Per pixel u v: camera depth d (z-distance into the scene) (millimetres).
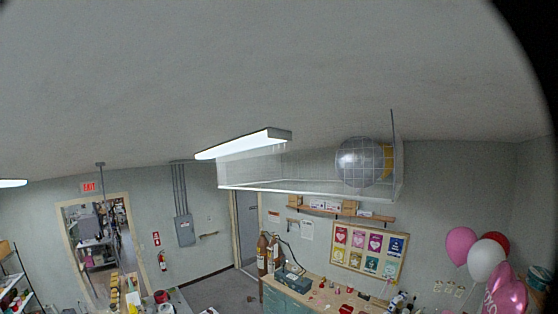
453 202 921
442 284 990
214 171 3686
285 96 536
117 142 869
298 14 182
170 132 884
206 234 3694
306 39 244
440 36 125
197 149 1634
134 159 1705
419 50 186
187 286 3480
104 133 654
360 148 1138
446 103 356
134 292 1336
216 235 3877
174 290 2058
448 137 791
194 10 167
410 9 107
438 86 281
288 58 315
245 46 272
